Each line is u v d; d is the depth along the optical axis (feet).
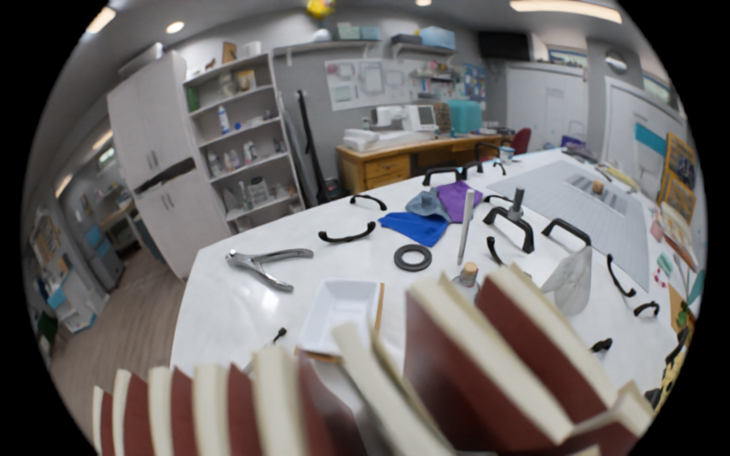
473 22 5.113
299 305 1.058
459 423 0.316
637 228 0.916
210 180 4.884
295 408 0.218
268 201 6.195
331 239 1.456
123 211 6.936
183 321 0.969
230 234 5.867
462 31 6.019
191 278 1.322
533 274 0.965
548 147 6.200
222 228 5.438
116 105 2.043
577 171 2.271
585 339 0.541
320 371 0.748
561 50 4.137
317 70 5.407
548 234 1.178
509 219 1.209
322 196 6.503
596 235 1.055
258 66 4.557
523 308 0.268
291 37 4.448
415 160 8.640
